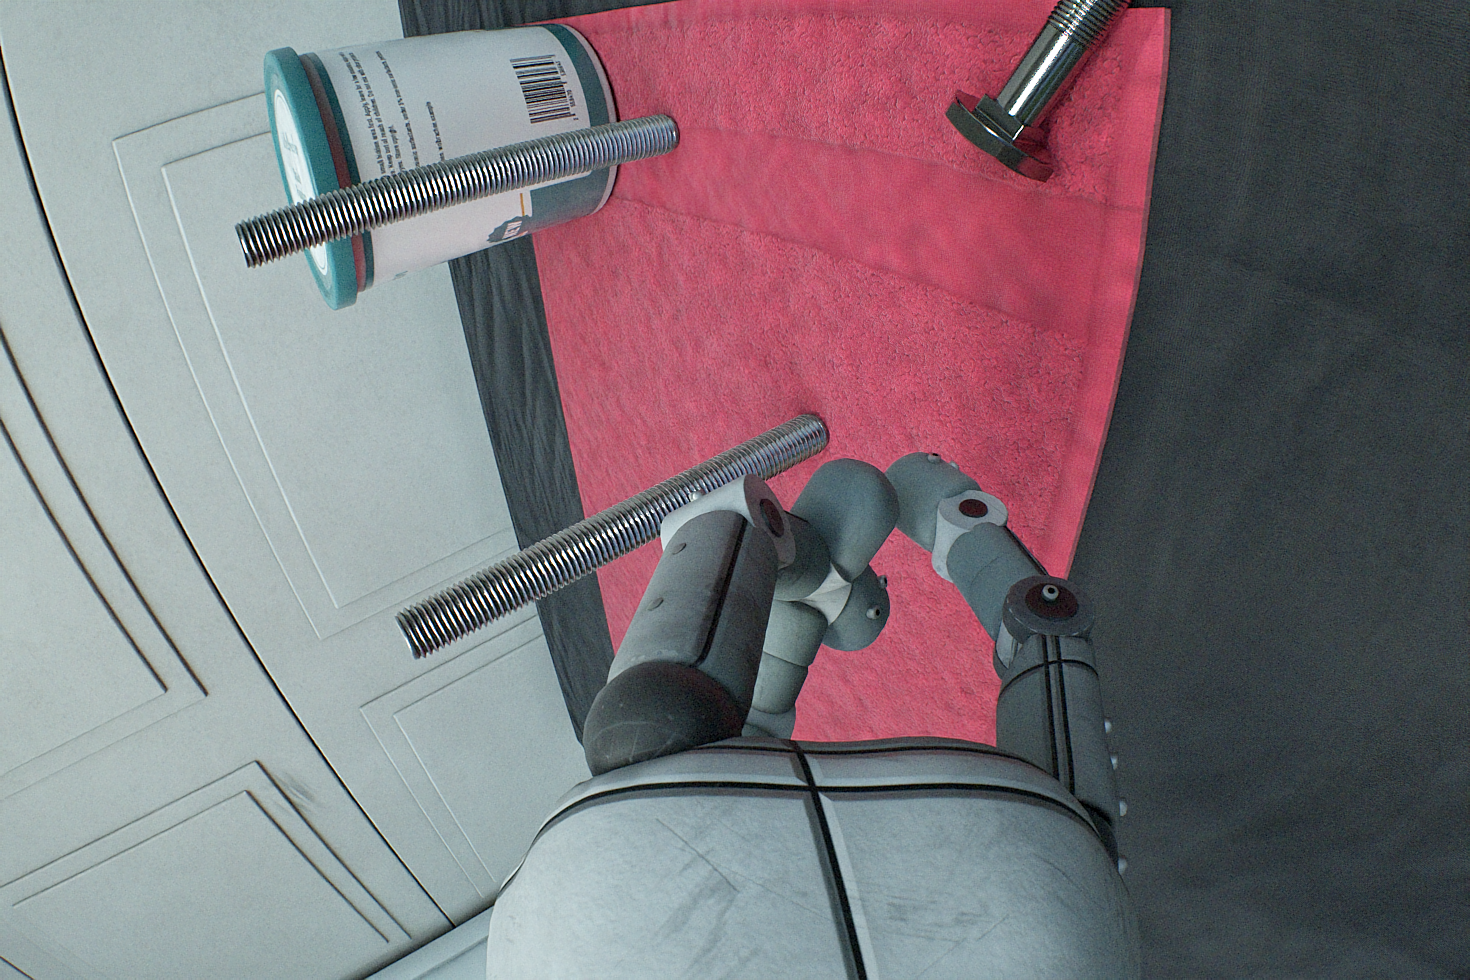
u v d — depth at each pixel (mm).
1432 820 126
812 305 248
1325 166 110
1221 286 140
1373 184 103
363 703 759
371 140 233
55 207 397
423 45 251
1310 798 158
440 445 684
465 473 715
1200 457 160
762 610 91
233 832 702
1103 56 135
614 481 455
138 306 468
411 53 245
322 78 226
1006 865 52
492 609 207
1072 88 144
